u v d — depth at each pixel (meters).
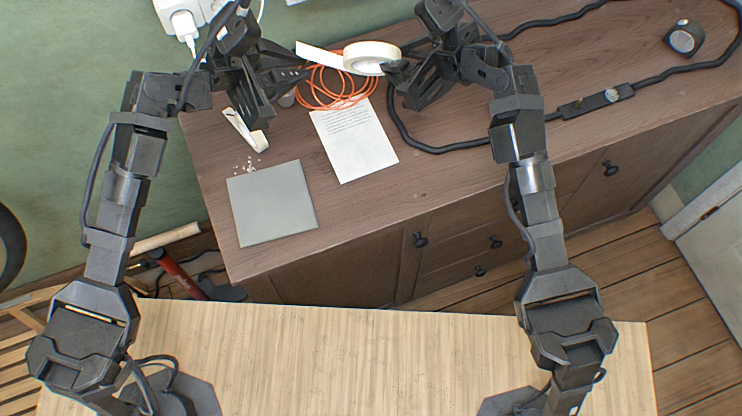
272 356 1.139
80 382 0.689
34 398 1.849
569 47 1.349
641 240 2.065
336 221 1.187
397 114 1.282
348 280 1.480
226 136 1.261
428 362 1.135
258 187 1.210
